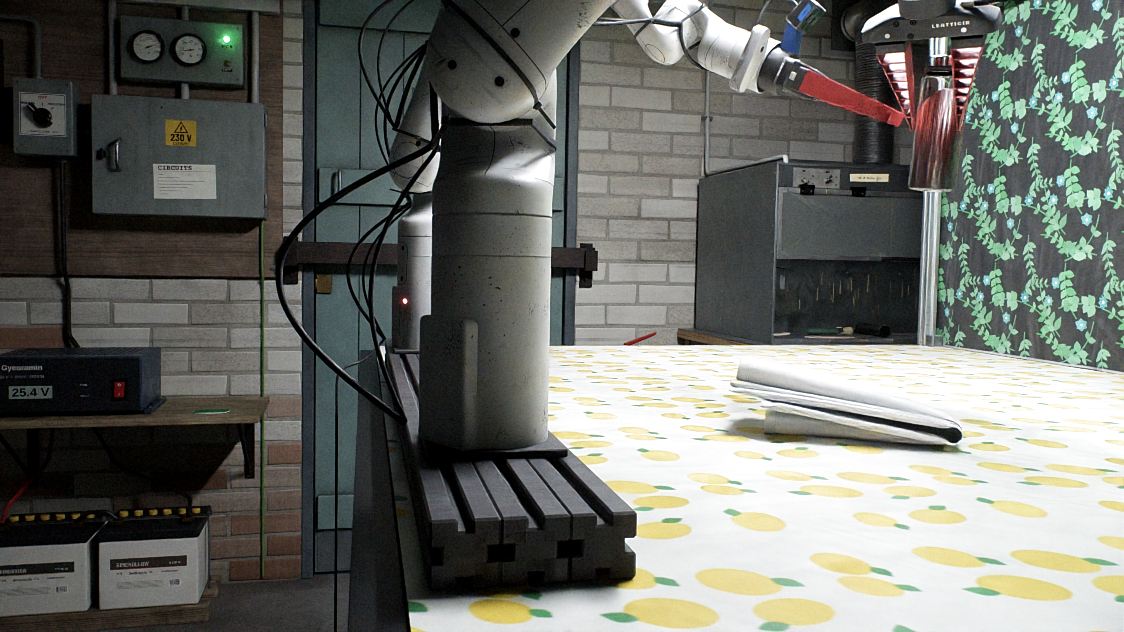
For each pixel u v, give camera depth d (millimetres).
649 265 3079
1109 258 1609
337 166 2832
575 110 2984
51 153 2510
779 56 1230
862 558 557
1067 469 817
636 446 884
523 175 646
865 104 1156
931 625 455
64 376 2376
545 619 453
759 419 1052
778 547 576
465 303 639
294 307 2810
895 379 1450
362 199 2837
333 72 2813
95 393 2396
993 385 1398
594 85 2999
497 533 493
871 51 3047
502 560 496
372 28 2817
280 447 2822
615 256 3048
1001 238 1889
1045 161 1763
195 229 2706
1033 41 1799
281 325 2804
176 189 2572
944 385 1387
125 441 2713
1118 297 1585
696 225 3111
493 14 612
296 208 2795
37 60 2540
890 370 1576
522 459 638
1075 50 1692
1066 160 1711
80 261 2636
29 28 2570
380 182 2847
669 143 3070
